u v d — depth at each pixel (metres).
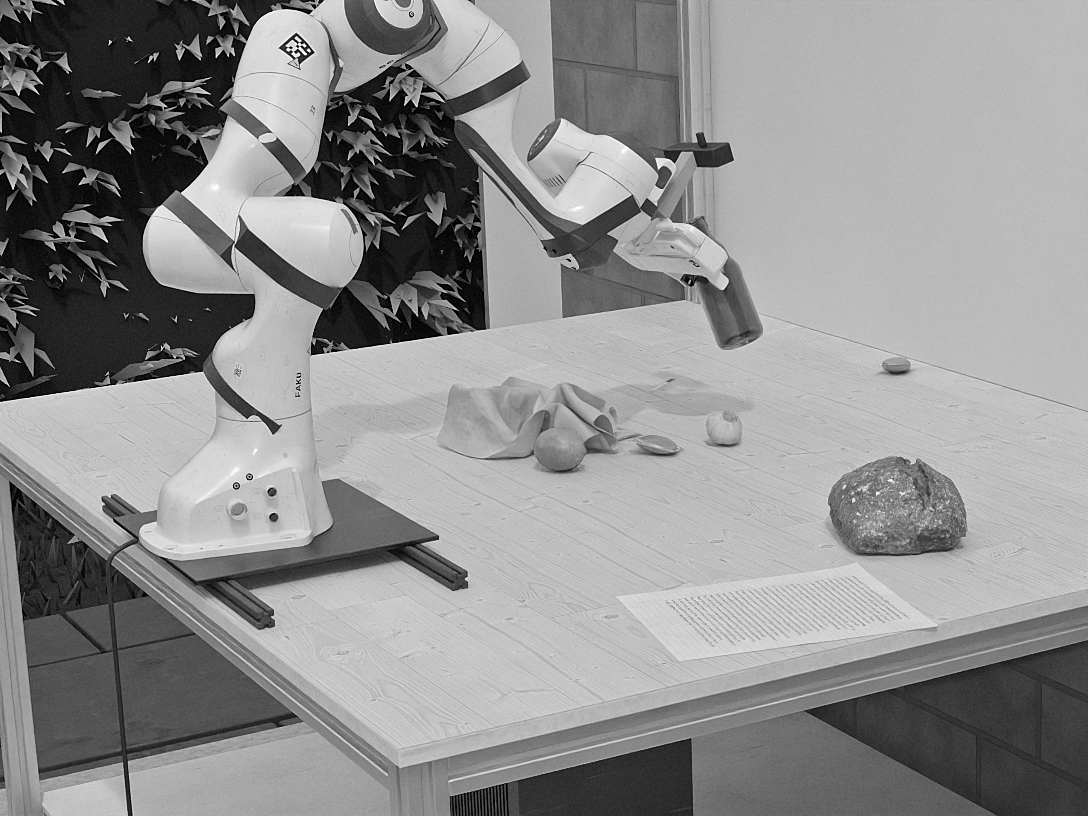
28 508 6.575
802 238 3.825
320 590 2.637
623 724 2.301
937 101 3.456
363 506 2.858
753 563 2.669
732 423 3.143
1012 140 3.318
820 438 3.181
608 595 2.581
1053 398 3.321
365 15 2.773
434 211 7.076
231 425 2.718
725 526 2.810
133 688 5.178
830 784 3.628
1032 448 3.089
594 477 3.039
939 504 2.665
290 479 2.718
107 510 2.955
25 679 3.622
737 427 3.147
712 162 3.152
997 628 2.500
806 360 3.627
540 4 4.596
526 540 2.788
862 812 3.522
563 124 3.068
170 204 2.705
